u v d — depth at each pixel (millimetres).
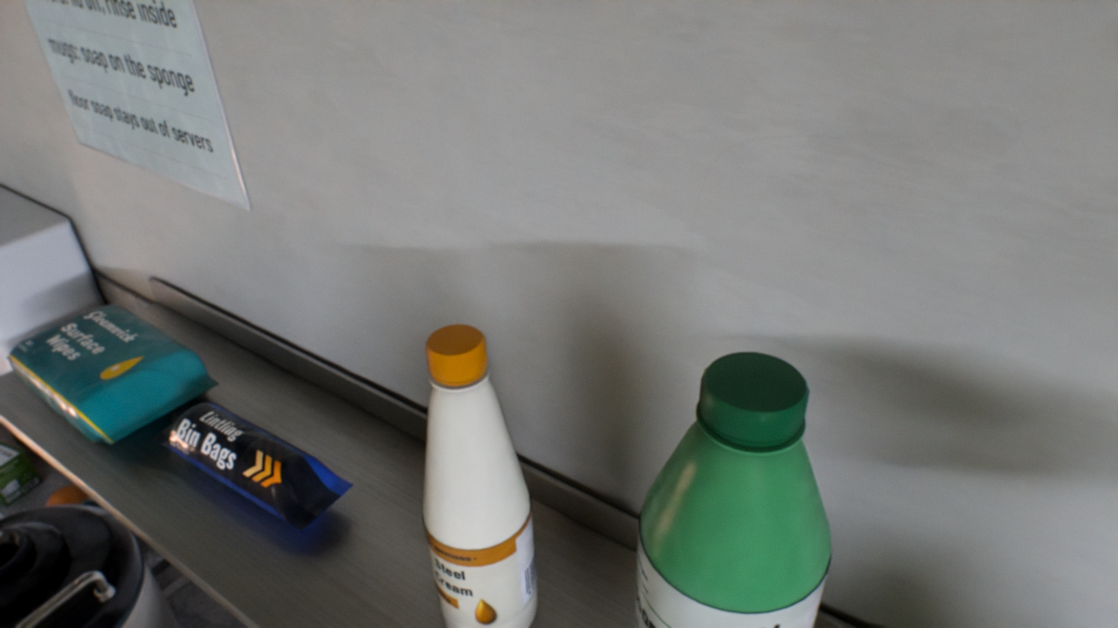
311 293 663
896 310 349
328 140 543
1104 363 307
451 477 400
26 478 1310
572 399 520
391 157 511
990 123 290
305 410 682
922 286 336
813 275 366
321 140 548
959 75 289
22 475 1302
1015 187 296
